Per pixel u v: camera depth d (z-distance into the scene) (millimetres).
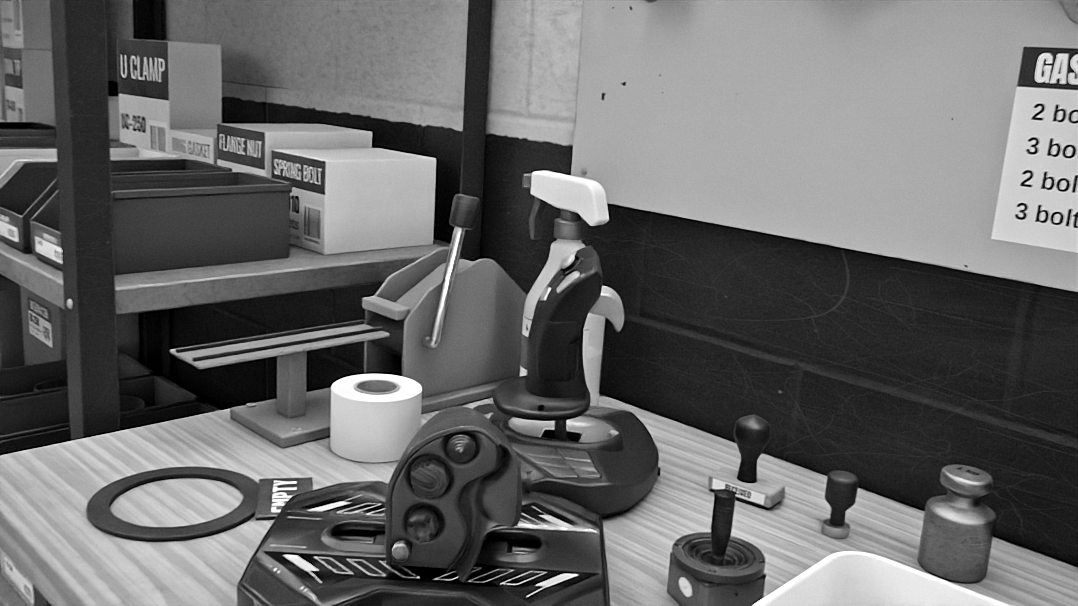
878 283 916
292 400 993
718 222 1009
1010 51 793
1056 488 827
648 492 906
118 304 981
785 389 1000
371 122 1435
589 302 840
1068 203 775
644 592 733
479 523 660
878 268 915
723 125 991
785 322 991
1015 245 808
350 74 1457
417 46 1342
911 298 896
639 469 889
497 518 651
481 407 992
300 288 1120
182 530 772
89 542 754
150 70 1494
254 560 673
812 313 968
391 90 1393
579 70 1116
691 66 1009
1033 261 799
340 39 1464
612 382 1164
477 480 660
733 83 977
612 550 793
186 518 801
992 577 789
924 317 889
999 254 817
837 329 951
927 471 904
